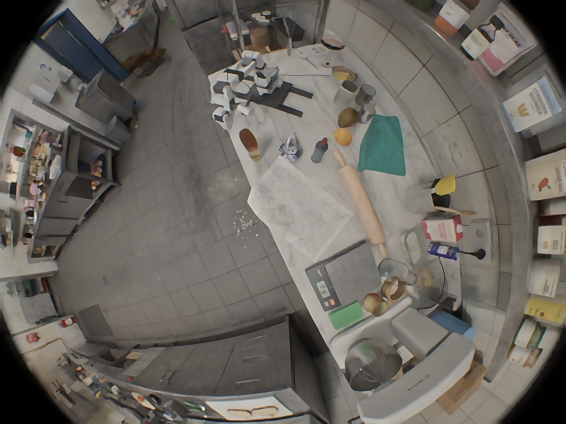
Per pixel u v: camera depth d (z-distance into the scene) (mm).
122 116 1313
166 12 1945
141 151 1520
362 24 401
